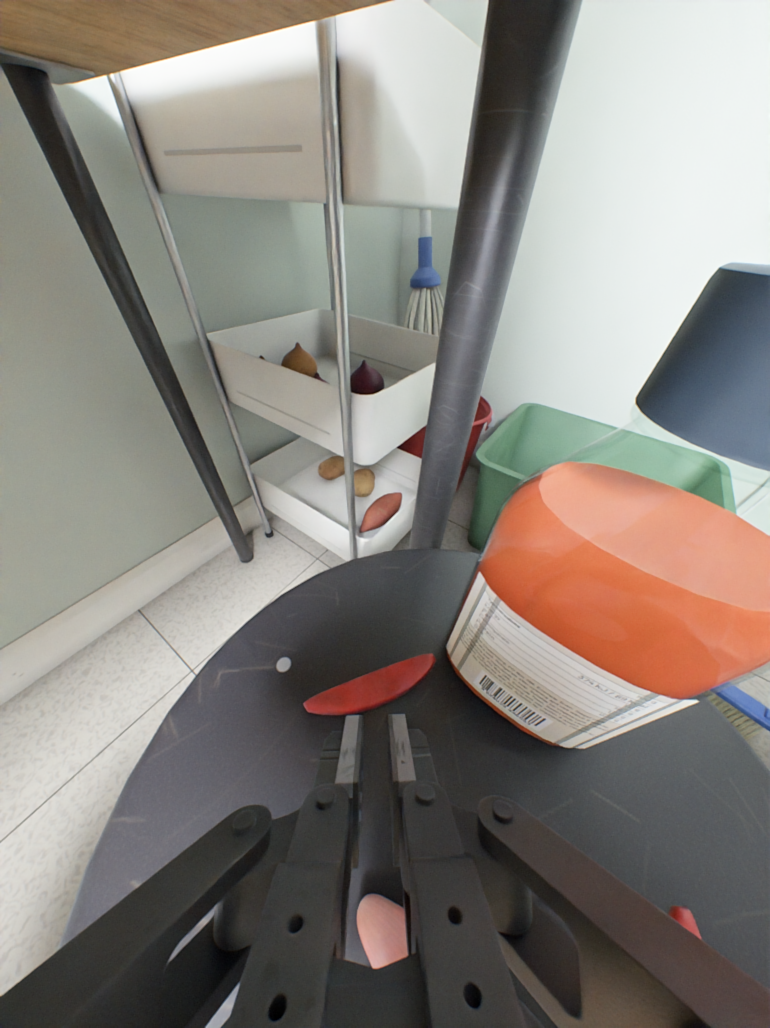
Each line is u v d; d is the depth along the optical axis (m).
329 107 0.222
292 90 0.240
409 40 0.222
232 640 0.188
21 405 0.412
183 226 0.465
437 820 0.074
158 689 0.562
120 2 0.175
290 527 0.853
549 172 0.614
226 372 0.521
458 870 0.058
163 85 0.301
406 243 0.834
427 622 0.201
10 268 0.359
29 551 0.485
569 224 0.637
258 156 0.285
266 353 0.621
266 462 0.743
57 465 0.468
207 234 0.492
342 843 0.068
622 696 0.104
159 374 0.444
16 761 0.483
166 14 0.184
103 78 0.354
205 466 0.561
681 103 0.492
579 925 0.056
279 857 0.070
